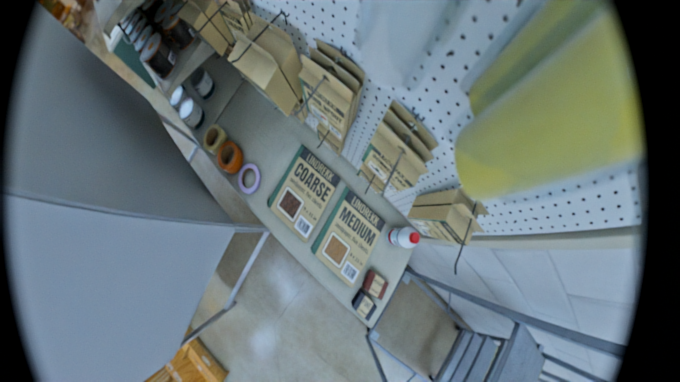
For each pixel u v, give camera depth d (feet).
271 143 2.810
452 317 4.546
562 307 0.807
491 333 3.400
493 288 1.876
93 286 0.617
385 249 2.601
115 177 0.854
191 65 1.893
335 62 1.005
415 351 4.875
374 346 4.931
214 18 1.362
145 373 1.489
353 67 0.999
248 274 5.216
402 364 4.380
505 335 2.624
